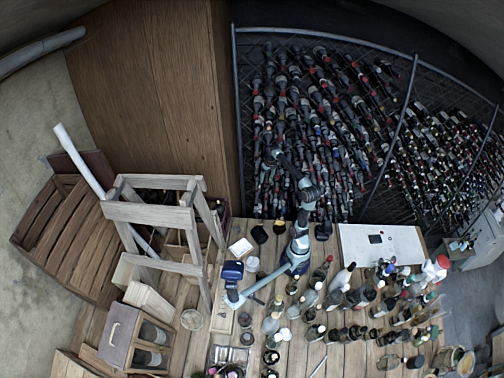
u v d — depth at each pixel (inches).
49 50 21.21
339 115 52.19
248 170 71.29
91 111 39.79
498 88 23.49
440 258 32.28
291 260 39.08
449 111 39.67
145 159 49.46
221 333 35.86
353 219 81.89
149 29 26.74
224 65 37.86
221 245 47.34
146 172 52.69
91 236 33.22
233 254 49.20
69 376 22.93
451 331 47.46
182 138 44.02
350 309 38.94
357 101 42.62
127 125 42.49
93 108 39.20
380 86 38.27
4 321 15.91
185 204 25.14
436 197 54.08
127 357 20.53
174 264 31.02
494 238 43.16
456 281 63.09
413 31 29.18
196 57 30.97
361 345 32.78
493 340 26.46
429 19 20.31
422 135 43.33
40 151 29.62
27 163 26.49
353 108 49.71
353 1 29.48
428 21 22.31
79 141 41.36
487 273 57.72
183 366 32.75
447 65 31.14
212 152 45.91
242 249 50.60
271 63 42.44
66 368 24.21
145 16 24.71
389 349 30.41
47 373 21.35
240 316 35.38
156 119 41.00
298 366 32.02
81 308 39.39
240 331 38.16
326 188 56.15
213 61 31.42
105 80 34.11
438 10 12.30
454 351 18.93
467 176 43.08
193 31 27.35
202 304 42.45
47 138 30.97
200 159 47.70
